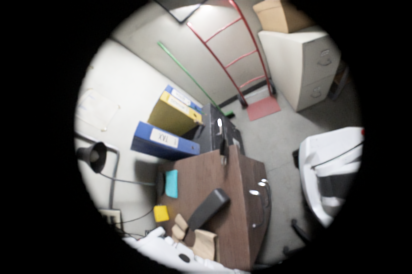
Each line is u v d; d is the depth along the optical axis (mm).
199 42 610
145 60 622
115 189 235
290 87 615
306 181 308
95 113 234
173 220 243
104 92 290
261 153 823
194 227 154
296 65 371
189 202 239
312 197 248
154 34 436
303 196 428
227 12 380
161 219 234
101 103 271
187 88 1070
